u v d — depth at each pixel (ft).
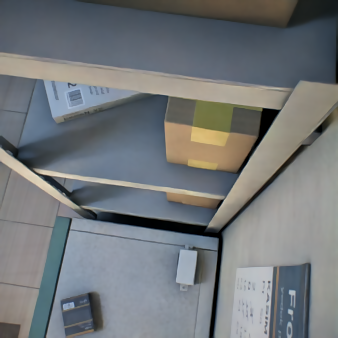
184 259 2.974
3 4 0.962
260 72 0.899
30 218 7.070
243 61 0.908
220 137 1.583
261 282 1.563
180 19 0.944
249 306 1.737
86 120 2.150
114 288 3.073
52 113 2.070
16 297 6.670
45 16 0.950
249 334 1.658
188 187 2.031
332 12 0.946
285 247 1.316
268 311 1.390
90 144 2.107
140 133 2.124
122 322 2.998
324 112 0.940
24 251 6.897
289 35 0.928
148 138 2.115
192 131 1.576
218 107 1.555
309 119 0.989
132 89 1.000
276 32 0.931
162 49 0.920
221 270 3.059
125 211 3.122
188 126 1.538
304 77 0.894
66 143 2.110
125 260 3.136
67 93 2.104
